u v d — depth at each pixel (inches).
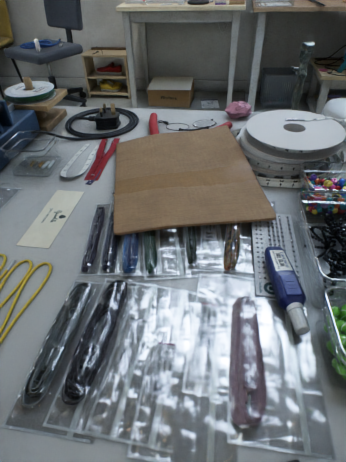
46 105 26.31
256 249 16.25
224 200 18.48
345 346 11.56
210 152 22.61
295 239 16.82
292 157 20.12
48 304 14.44
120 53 113.16
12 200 20.53
